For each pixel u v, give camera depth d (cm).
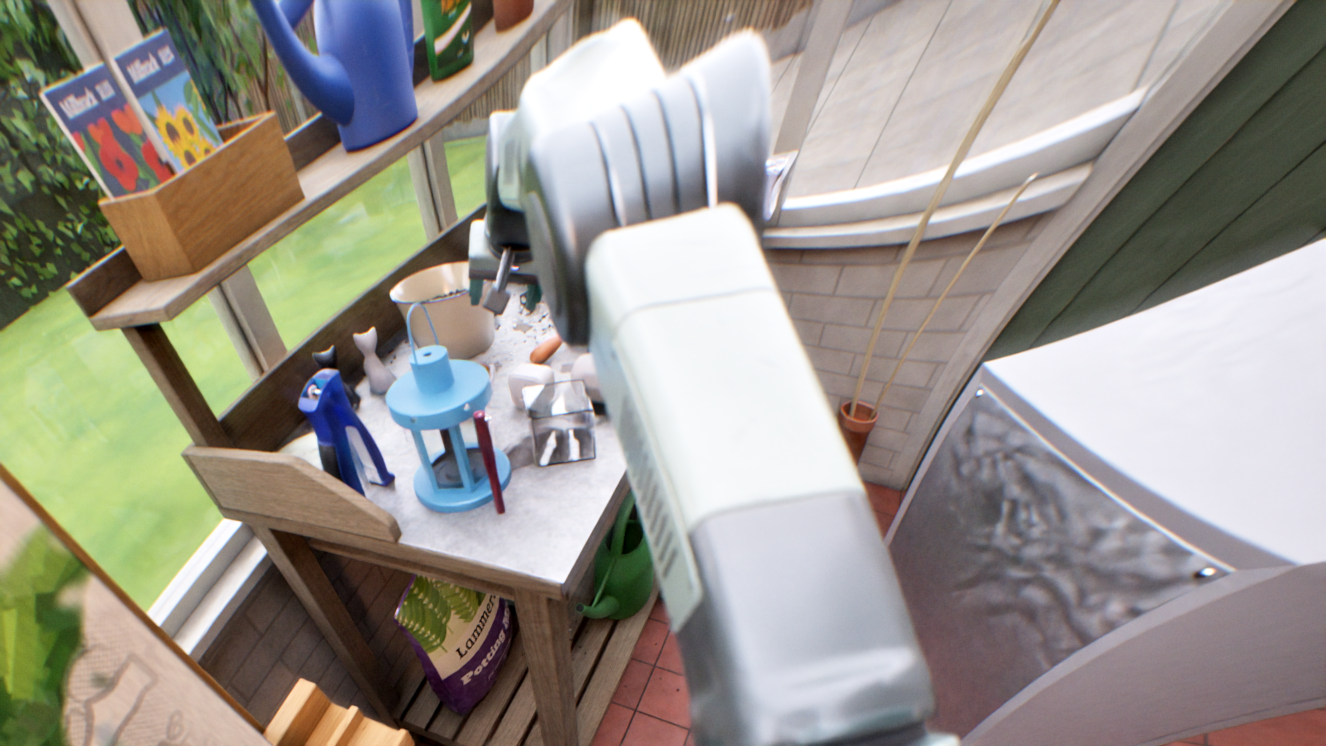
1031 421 65.4
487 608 119.7
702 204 18.8
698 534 18.4
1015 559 70.5
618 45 23.1
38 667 34.3
